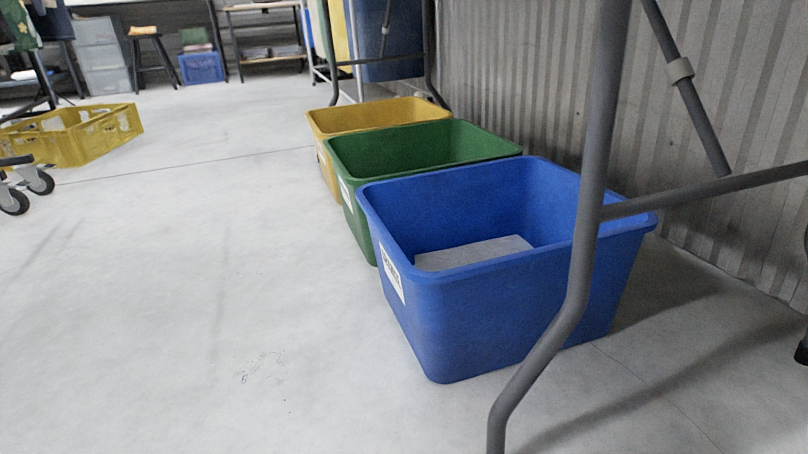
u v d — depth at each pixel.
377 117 1.738
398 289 0.815
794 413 0.687
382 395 0.771
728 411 0.698
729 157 0.940
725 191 0.522
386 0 1.986
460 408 0.736
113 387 0.829
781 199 0.872
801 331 0.840
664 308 0.923
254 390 0.800
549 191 1.008
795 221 0.845
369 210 0.843
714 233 1.008
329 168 1.422
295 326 0.950
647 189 1.165
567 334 0.535
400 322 0.904
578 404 0.728
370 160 1.362
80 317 1.030
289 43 4.630
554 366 0.803
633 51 1.132
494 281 0.687
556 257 0.705
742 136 0.906
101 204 1.641
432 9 2.216
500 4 1.663
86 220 1.520
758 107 0.875
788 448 0.638
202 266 1.198
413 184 0.985
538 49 1.495
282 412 0.753
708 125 0.541
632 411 0.709
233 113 2.890
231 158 2.034
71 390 0.829
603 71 0.408
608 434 0.676
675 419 0.692
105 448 0.713
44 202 1.697
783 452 0.633
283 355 0.875
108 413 0.775
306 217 1.426
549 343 0.539
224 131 2.486
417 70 2.172
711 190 0.515
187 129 2.585
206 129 2.555
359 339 0.901
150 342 0.935
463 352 0.747
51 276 1.203
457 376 0.774
